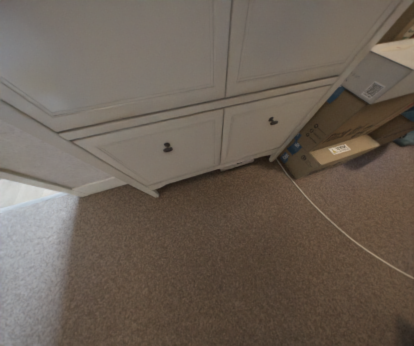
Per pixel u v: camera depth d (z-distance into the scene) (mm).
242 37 231
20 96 204
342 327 520
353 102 450
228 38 226
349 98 457
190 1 176
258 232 695
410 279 596
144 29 185
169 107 302
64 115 247
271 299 562
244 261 630
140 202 777
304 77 356
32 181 557
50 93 212
